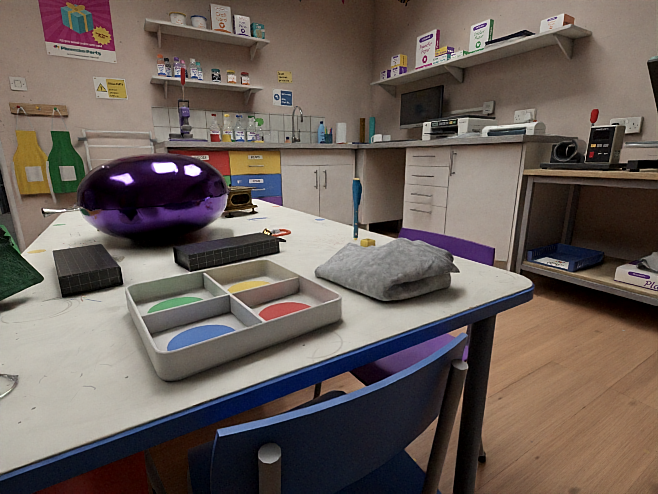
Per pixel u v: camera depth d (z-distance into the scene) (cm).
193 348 30.6
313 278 56.4
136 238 77.0
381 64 365.9
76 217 116.8
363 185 327.4
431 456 41.8
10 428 25.4
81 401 28.2
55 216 261.9
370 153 323.5
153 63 273.7
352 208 333.7
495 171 210.4
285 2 316.3
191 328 39.2
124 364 33.2
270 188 285.1
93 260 56.1
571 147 190.4
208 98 299.8
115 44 258.8
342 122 373.7
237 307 41.1
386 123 371.4
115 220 71.0
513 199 203.1
